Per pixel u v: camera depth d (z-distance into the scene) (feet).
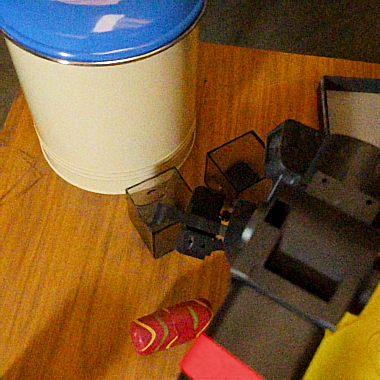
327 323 0.857
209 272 2.437
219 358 0.840
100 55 1.842
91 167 2.448
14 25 1.881
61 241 2.490
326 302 0.917
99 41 1.831
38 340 2.252
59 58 1.860
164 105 2.211
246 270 0.896
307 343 0.861
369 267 0.895
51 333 2.269
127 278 2.408
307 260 0.914
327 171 1.181
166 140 2.422
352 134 2.850
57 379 2.174
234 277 0.920
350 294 0.875
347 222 0.948
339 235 0.922
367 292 0.927
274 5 7.601
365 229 0.946
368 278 0.930
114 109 2.101
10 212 2.559
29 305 2.328
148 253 2.475
